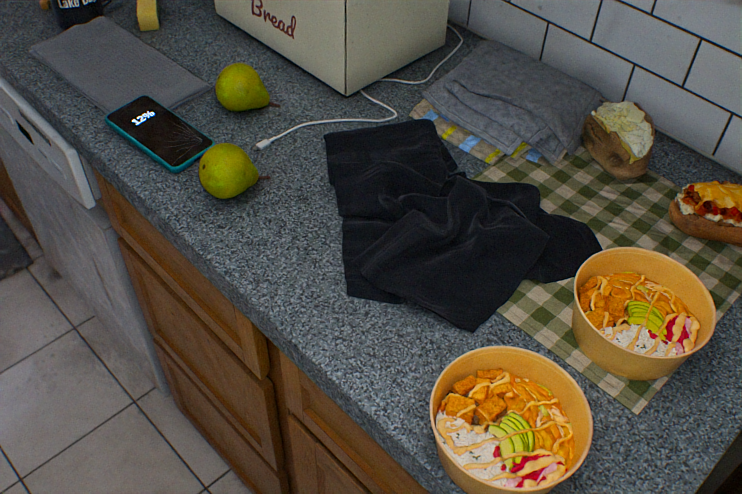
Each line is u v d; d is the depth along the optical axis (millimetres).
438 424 658
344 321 785
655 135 1028
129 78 1075
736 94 920
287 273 830
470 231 837
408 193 915
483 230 818
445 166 952
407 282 806
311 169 956
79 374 1791
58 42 1138
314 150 983
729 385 740
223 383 1175
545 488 614
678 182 959
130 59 1110
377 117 1038
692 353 767
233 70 992
